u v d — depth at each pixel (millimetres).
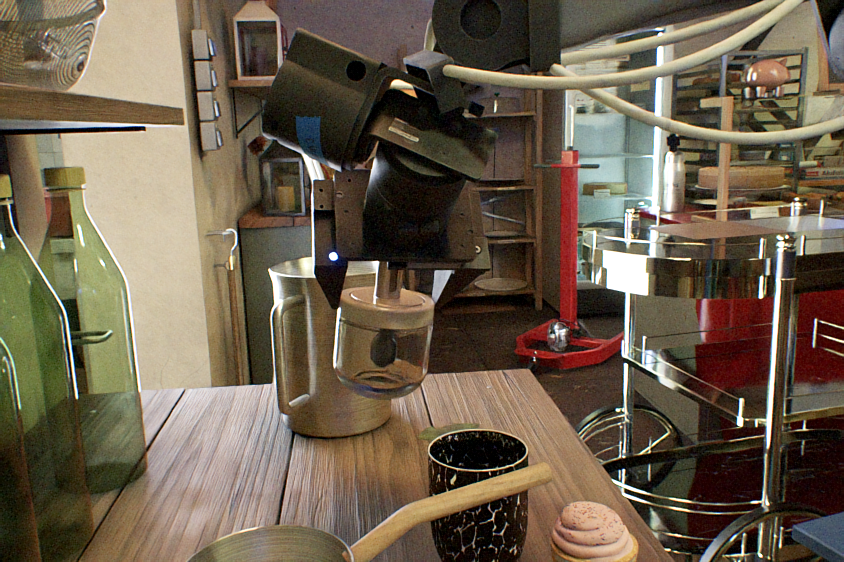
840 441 2086
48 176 667
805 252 1452
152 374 2112
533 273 4975
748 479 1882
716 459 1997
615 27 434
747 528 1444
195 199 2032
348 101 453
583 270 4606
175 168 2007
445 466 515
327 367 797
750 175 2382
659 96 4218
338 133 455
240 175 2733
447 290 612
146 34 1935
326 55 453
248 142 2994
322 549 467
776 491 1476
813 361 1818
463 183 479
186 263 2061
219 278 2205
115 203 2007
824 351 1893
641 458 2003
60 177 666
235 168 2628
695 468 1949
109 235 2023
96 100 605
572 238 3631
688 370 1780
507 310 4674
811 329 2338
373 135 453
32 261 575
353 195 550
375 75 452
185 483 723
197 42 1954
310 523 642
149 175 2006
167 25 1932
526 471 491
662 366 1814
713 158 4462
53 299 580
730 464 1966
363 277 787
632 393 1970
